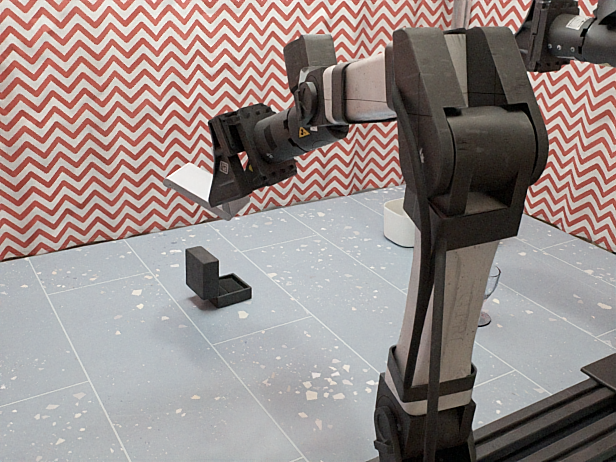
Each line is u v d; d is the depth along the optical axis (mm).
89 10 1160
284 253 1306
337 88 645
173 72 1280
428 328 544
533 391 933
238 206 895
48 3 1127
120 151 1278
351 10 1433
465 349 562
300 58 772
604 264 1311
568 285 1226
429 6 1543
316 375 949
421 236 482
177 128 1324
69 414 856
